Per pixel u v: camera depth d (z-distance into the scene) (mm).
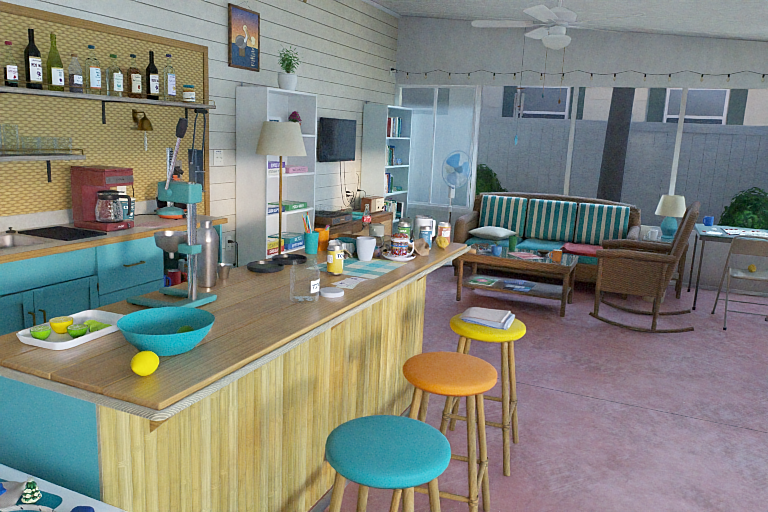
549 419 3333
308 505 2410
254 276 2391
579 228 6550
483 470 2367
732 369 4219
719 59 6194
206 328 1546
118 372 1421
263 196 4846
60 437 1480
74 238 3040
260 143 4448
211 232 2168
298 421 2256
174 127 4217
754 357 4484
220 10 4544
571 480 2744
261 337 1702
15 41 3124
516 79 7026
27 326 2798
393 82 7562
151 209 4091
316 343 2317
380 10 7009
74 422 1451
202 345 1619
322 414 2426
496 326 2727
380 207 6805
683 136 8002
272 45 5185
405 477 1532
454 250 3130
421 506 2500
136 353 1542
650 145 8177
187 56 4251
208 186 4594
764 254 5029
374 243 2766
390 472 1538
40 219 3353
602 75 6654
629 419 3379
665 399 3668
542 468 2833
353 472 1549
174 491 1667
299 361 2210
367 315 2736
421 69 7459
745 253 5081
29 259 2787
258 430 2014
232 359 1532
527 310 5437
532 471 2803
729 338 4905
